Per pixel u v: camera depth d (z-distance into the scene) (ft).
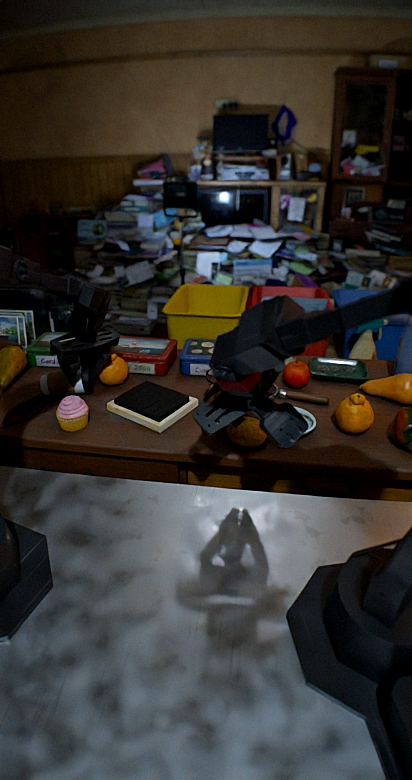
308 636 1.491
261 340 1.431
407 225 12.876
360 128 13.112
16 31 13.220
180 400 2.831
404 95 12.481
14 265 1.653
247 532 2.003
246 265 11.748
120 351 3.378
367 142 13.171
